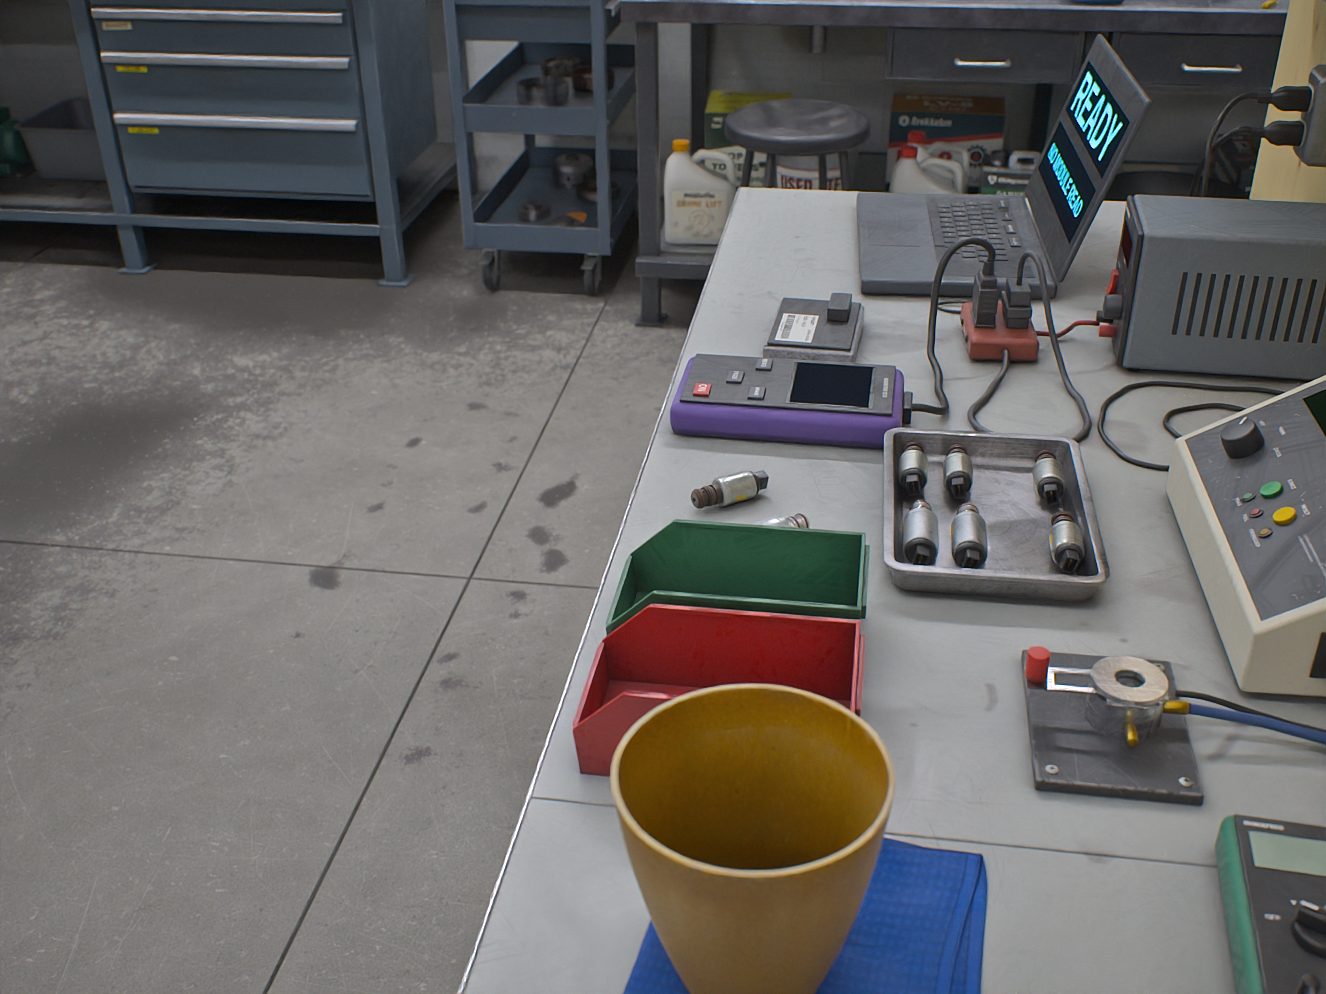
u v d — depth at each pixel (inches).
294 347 147.44
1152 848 35.64
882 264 68.67
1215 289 57.05
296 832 85.31
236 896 80.88
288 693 97.04
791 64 176.59
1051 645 43.11
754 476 50.53
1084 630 43.76
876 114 178.06
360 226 159.21
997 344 60.09
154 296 160.20
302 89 152.17
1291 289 56.46
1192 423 55.66
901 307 66.20
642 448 127.17
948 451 52.26
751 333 63.81
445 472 123.79
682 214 148.10
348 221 160.32
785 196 80.48
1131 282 57.66
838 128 123.87
